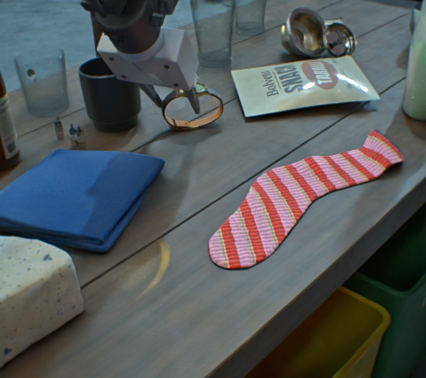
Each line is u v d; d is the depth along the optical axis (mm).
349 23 1197
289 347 1329
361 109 857
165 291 553
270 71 906
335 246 597
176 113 870
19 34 4472
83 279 572
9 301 462
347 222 630
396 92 903
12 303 464
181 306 535
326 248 595
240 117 850
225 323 515
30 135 834
